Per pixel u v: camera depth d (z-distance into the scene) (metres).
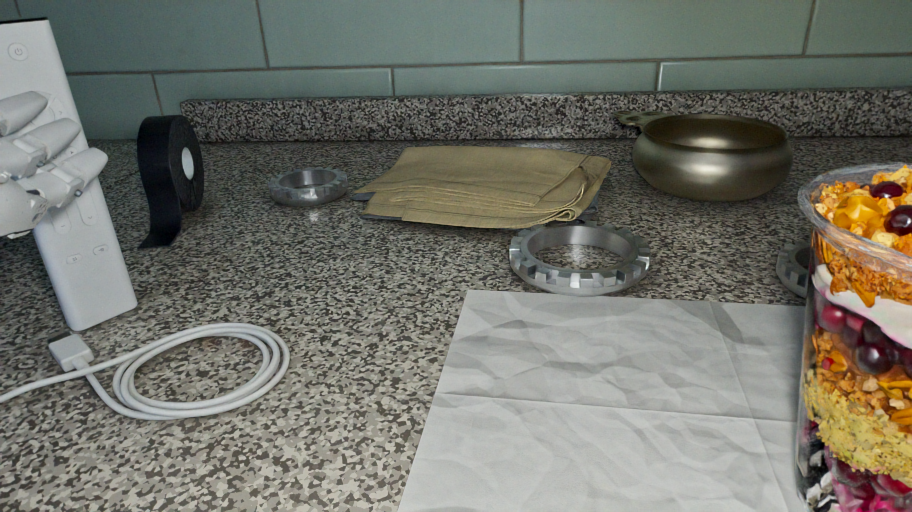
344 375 0.320
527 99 0.687
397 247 0.459
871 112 0.651
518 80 0.701
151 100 0.764
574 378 0.309
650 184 0.551
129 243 0.487
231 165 0.666
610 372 0.313
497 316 0.365
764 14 0.641
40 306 0.401
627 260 0.392
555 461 0.260
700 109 0.670
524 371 0.316
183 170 0.522
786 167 0.501
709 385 0.300
